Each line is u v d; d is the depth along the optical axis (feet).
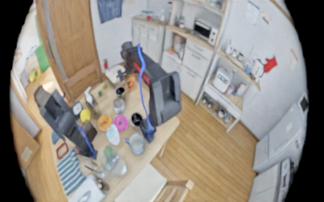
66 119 0.689
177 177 3.506
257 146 3.930
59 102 0.626
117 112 2.192
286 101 2.169
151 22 5.098
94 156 1.474
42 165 2.182
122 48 1.467
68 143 1.584
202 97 5.781
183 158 3.975
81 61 4.563
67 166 1.294
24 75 3.988
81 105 2.050
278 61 2.108
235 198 2.733
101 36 4.826
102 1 3.486
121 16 4.922
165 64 5.927
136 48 1.269
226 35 3.840
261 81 3.307
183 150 4.181
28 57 4.191
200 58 4.241
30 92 4.413
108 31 5.018
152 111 0.923
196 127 4.890
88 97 1.682
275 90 2.708
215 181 3.365
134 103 2.439
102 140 1.819
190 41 4.170
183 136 4.565
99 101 2.351
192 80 5.133
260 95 3.590
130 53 1.181
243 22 2.858
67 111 0.716
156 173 2.301
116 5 4.253
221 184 3.255
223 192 3.023
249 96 4.176
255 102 3.970
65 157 1.377
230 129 4.943
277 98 2.694
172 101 0.940
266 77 2.991
